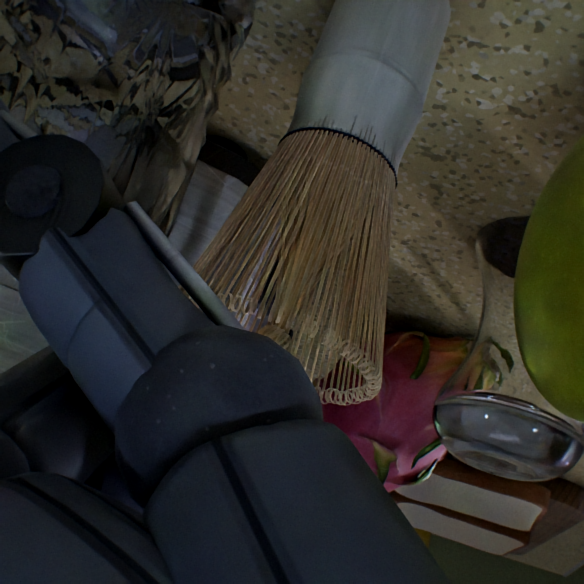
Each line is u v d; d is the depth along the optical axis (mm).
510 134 265
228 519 58
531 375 214
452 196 307
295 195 183
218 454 62
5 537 58
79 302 74
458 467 554
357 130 196
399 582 57
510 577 1202
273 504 59
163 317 74
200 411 66
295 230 177
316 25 249
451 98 259
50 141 83
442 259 353
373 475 67
